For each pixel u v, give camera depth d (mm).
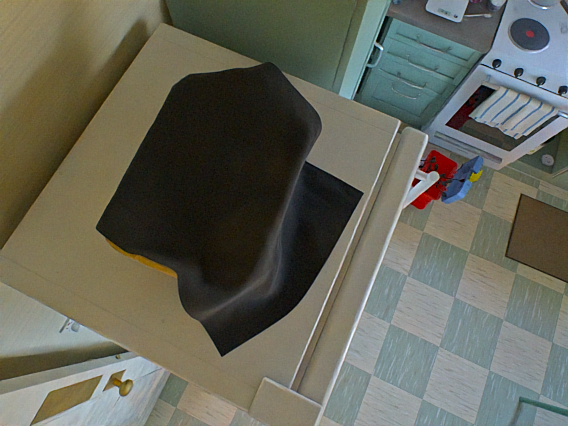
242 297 590
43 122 686
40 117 675
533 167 2317
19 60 586
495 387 2086
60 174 692
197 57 776
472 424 2027
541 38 1681
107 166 699
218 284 522
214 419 2008
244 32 813
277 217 551
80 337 1205
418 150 728
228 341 611
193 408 2021
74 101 737
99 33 722
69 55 676
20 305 848
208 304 510
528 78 1716
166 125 593
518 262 2302
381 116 744
